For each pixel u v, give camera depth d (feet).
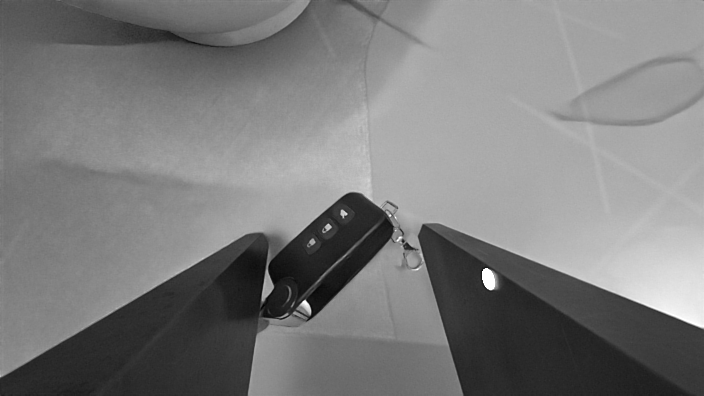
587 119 0.400
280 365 0.367
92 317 0.373
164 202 0.389
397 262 0.380
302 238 0.346
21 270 0.380
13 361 0.368
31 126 0.400
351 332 0.371
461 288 0.248
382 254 0.381
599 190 0.389
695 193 0.389
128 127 0.399
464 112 0.401
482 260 0.213
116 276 0.378
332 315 0.373
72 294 0.376
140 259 0.381
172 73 0.408
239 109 0.402
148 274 0.379
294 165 0.394
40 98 0.404
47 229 0.385
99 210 0.388
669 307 0.373
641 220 0.385
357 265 0.314
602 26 0.414
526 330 0.164
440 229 0.315
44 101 0.404
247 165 0.394
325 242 0.319
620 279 0.377
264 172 0.393
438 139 0.397
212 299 0.195
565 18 0.415
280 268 0.332
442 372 0.365
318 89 0.405
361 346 0.369
